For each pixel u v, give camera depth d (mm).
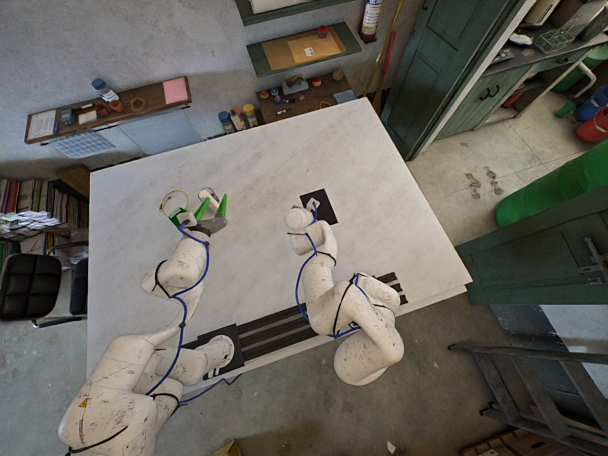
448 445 1554
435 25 1439
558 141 2396
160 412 550
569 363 1123
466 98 1913
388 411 1630
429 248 1139
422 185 2262
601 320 1157
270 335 985
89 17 1128
